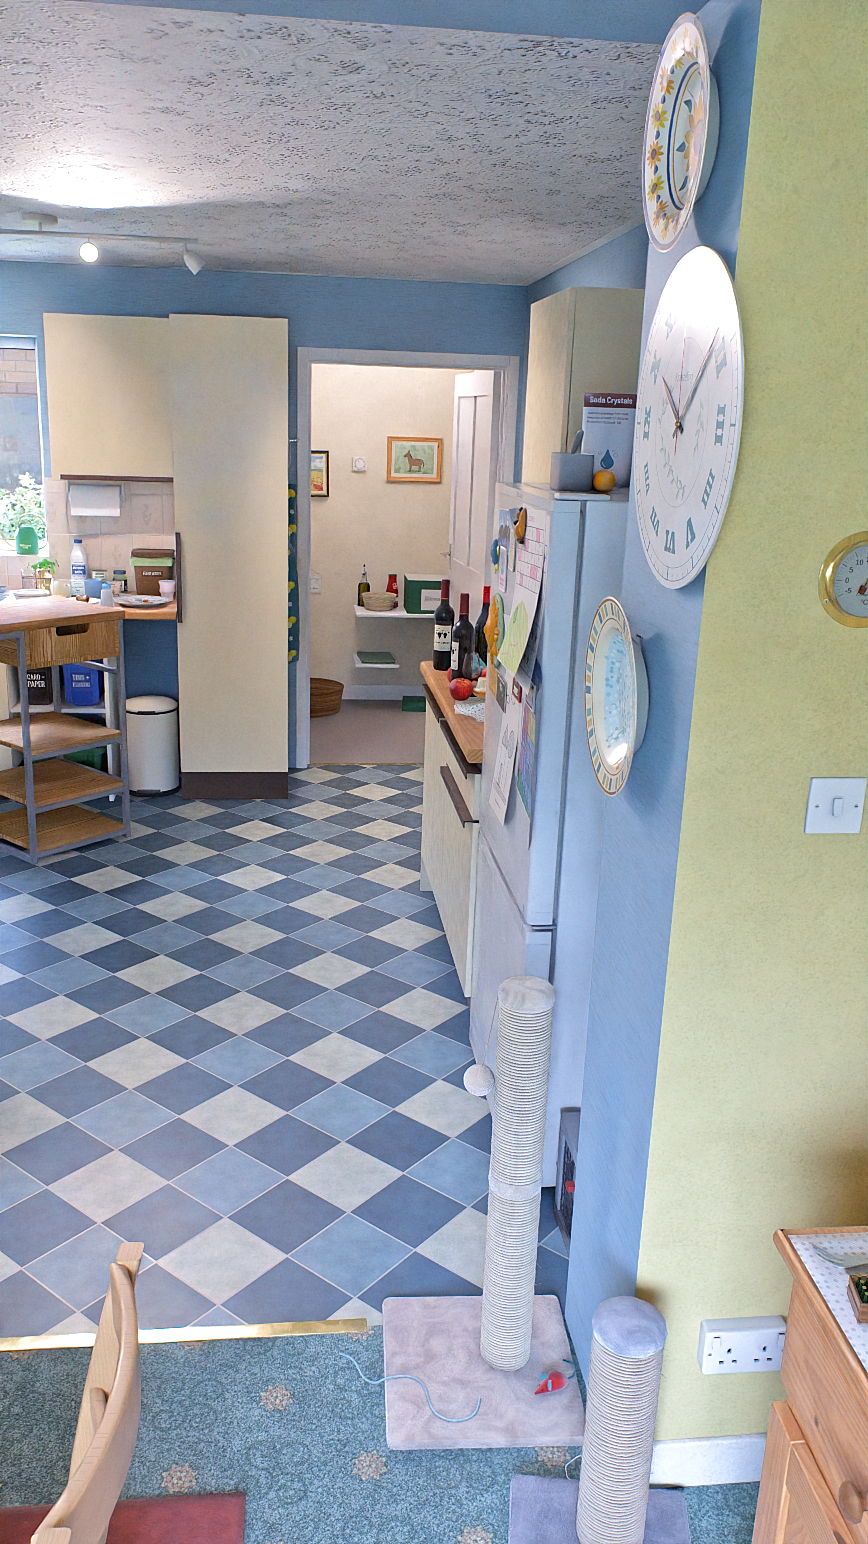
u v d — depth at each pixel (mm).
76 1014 3639
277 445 5233
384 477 7463
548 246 4452
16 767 5225
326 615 7666
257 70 2304
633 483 1985
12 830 5008
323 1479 2077
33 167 3315
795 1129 1917
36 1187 2827
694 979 1819
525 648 2601
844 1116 1921
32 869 4767
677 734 1760
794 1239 1378
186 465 5214
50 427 5374
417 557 7627
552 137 2759
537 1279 2581
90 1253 2612
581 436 2613
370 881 4765
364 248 4674
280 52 2184
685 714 1725
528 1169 2179
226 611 5412
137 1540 1940
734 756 1723
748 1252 1975
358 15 1736
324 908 4488
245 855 4998
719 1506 2052
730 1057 1865
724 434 1512
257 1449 2133
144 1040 3503
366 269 5333
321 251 4801
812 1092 1901
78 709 5492
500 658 2759
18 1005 3682
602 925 2179
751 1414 2075
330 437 7358
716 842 1758
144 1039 3509
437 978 3957
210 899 4534
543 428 3909
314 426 7329
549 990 2108
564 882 2625
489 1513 2023
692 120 1664
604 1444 1859
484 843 3214
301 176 3310
